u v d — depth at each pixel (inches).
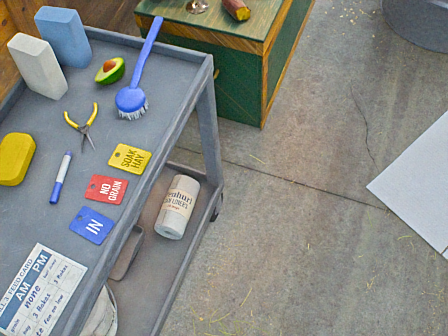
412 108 86.13
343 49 93.82
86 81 50.40
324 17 98.52
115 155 45.59
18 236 41.77
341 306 69.06
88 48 50.58
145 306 62.68
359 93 88.20
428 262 71.67
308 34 96.15
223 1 68.03
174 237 66.47
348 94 88.17
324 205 77.24
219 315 69.19
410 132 83.55
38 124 47.86
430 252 72.45
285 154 82.25
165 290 63.68
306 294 70.21
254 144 83.48
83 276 39.76
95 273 38.41
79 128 46.99
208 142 60.39
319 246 73.84
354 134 83.75
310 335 67.20
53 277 39.69
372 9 99.44
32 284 39.42
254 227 75.85
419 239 73.60
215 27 67.43
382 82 89.35
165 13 69.37
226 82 76.66
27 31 63.93
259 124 82.70
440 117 84.66
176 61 51.20
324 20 98.07
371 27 96.72
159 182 71.85
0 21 59.39
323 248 73.64
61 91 48.96
